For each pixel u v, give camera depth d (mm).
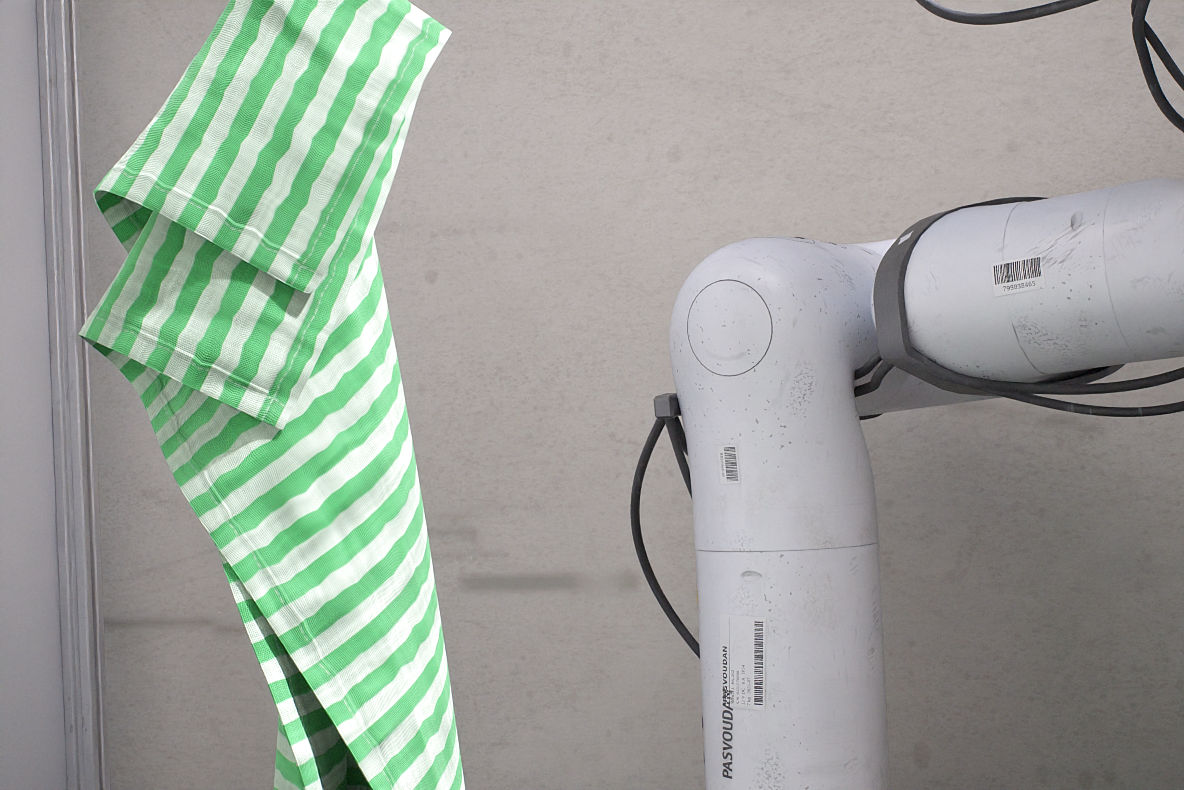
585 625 1371
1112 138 1262
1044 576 1276
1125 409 1070
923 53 1299
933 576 1298
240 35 781
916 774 1301
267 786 1446
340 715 747
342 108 776
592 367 1369
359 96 777
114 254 1484
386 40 784
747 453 1108
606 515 1366
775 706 1104
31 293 1370
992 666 1286
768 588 1106
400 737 763
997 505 1285
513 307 1387
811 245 1137
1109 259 1014
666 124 1353
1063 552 1272
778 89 1329
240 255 766
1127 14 1260
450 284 1401
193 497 759
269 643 745
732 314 1103
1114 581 1263
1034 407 1278
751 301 1099
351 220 772
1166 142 1252
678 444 1160
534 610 1383
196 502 758
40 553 1366
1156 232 1001
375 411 777
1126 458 1260
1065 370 1066
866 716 1117
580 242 1372
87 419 1391
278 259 767
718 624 1123
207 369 762
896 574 1305
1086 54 1267
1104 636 1265
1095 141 1266
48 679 1369
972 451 1290
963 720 1292
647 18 1357
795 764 1103
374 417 777
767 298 1097
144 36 1476
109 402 1485
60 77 1383
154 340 765
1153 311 1009
